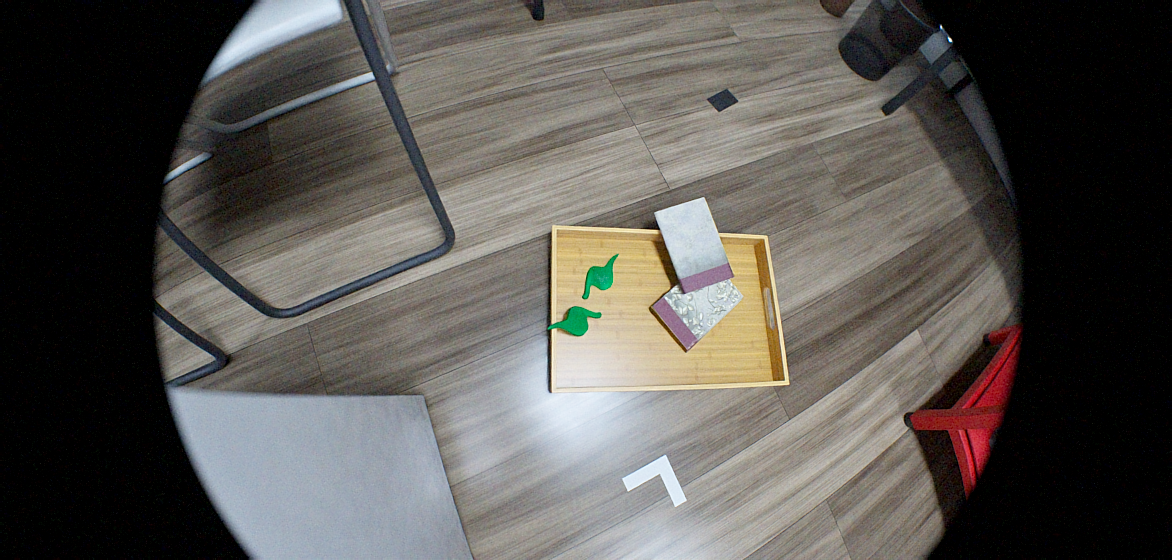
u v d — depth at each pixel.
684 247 0.721
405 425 0.449
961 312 0.885
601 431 0.669
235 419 0.172
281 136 0.724
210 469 0.138
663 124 0.879
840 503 0.697
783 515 0.674
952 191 1.009
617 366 0.693
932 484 0.739
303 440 0.231
